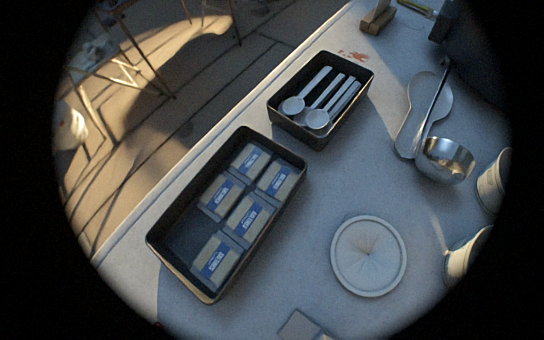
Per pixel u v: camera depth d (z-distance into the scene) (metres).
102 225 0.991
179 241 0.278
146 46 1.815
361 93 0.338
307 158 0.336
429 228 0.266
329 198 0.301
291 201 0.302
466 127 0.344
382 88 0.401
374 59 0.446
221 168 0.331
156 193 0.320
